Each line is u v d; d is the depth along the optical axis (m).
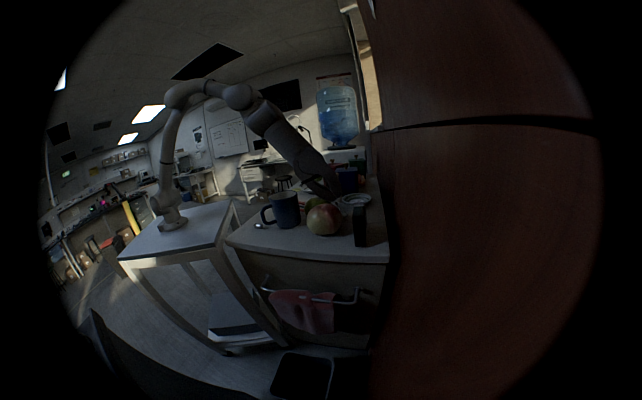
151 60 0.830
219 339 0.501
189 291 0.998
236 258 1.484
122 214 1.856
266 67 2.294
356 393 0.333
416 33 0.097
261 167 2.656
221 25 0.878
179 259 0.326
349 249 0.333
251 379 0.405
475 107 0.064
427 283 0.147
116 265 0.829
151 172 4.611
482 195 0.071
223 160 3.465
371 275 0.337
